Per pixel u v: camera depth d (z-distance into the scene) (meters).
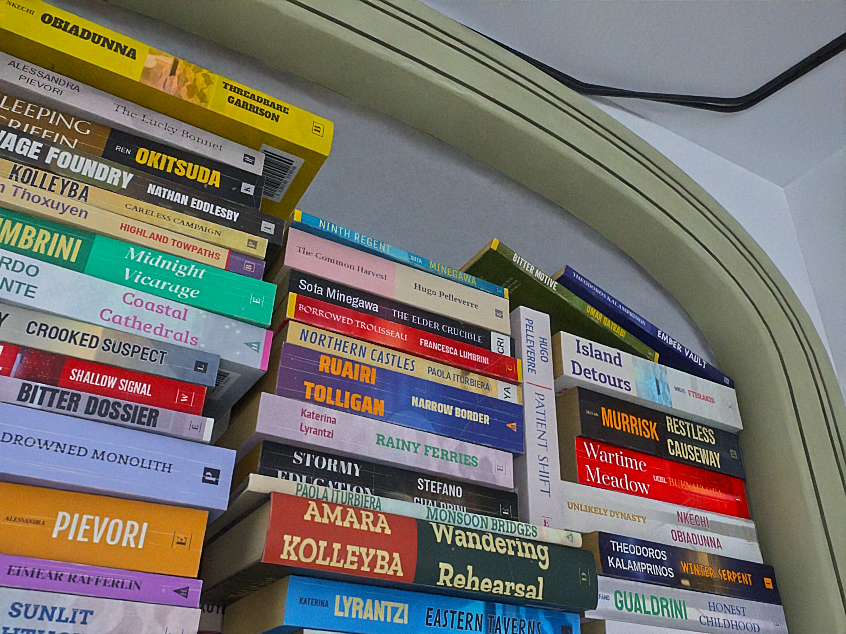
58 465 0.392
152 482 0.412
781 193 0.892
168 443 0.426
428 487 0.509
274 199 0.611
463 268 0.680
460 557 0.461
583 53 0.738
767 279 0.746
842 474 0.659
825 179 0.849
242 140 0.554
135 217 0.479
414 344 0.548
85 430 0.407
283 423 0.469
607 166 0.707
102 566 0.389
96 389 0.421
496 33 0.720
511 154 0.693
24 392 0.399
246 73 0.640
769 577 0.626
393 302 0.565
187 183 0.515
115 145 0.505
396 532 0.446
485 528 0.484
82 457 0.400
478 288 0.615
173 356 0.450
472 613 0.475
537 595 0.480
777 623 0.607
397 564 0.438
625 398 0.646
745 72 0.752
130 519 0.405
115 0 0.566
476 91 0.661
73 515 0.394
